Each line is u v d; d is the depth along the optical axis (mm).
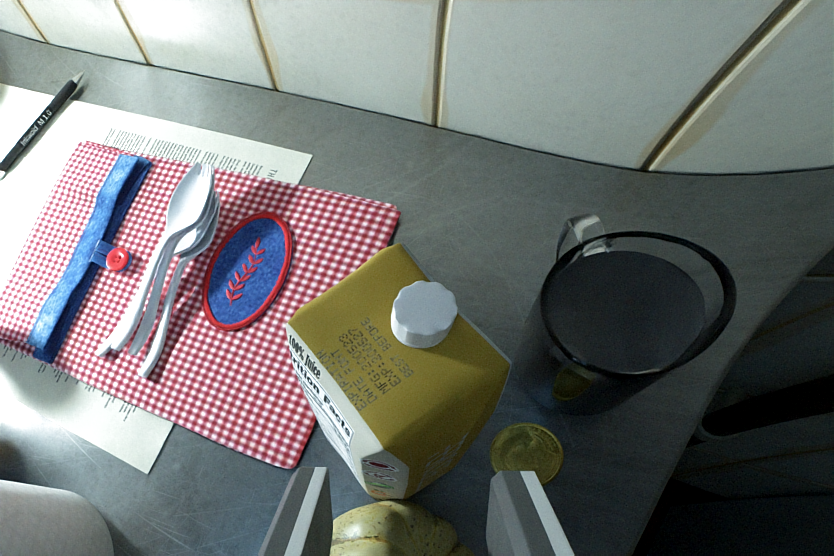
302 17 388
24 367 478
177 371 422
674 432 320
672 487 939
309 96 466
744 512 807
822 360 491
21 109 552
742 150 344
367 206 403
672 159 359
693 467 813
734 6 295
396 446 183
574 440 336
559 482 334
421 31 353
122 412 438
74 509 395
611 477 325
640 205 352
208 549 393
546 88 348
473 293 374
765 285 324
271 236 420
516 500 107
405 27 355
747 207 336
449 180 396
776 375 526
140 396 428
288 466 381
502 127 393
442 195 395
